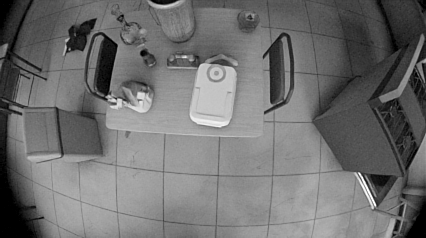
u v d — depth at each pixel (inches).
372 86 41.85
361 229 59.34
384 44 76.47
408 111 35.47
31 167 63.90
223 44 42.55
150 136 67.99
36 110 39.04
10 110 52.00
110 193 63.59
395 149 33.86
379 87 36.56
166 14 31.81
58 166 64.82
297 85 71.59
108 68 44.10
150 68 41.53
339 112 49.85
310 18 77.62
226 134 38.93
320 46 74.94
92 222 60.66
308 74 72.46
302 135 68.05
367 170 49.10
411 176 59.89
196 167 66.06
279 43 41.16
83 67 73.25
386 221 58.95
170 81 40.96
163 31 39.29
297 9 78.42
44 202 60.78
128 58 42.05
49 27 78.65
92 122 64.92
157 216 62.37
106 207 62.37
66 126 48.20
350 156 55.45
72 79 72.26
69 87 71.57
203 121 34.07
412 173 59.66
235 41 42.71
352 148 52.24
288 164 66.12
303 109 69.86
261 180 65.14
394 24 72.40
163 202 63.49
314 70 72.81
